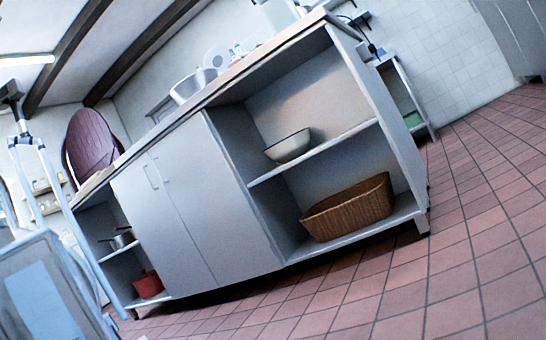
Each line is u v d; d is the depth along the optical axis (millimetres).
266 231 1427
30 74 3233
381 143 1471
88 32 3261
